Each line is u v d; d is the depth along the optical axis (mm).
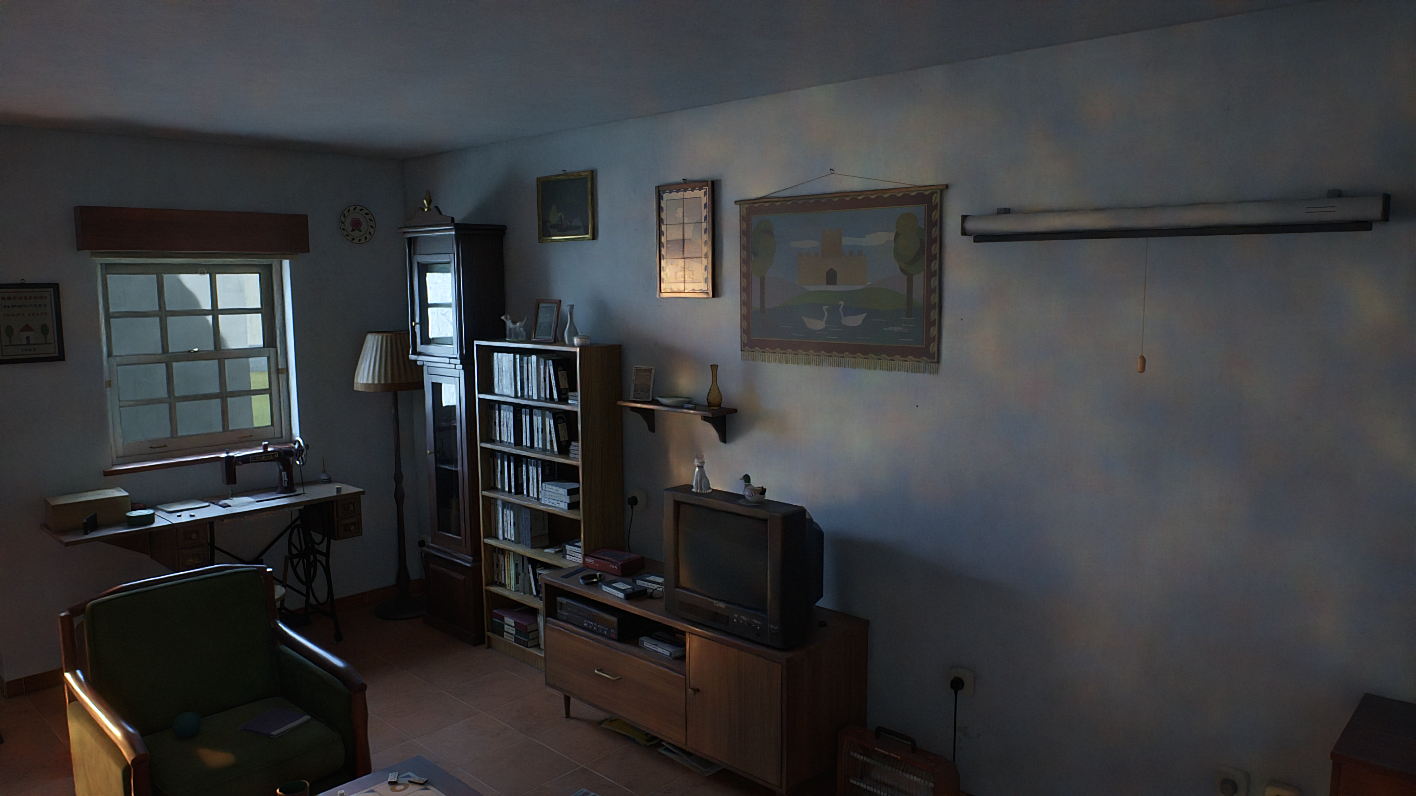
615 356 4256
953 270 3148
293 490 4857
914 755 3091
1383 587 2404
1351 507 2437
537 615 4602
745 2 2391
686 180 3935
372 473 5460
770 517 3119
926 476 3291
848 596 3567
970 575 3210
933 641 3333
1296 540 2531
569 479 4615
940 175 3148
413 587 5697
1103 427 2858
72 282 4314
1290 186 2464
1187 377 2682
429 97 3597
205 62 2975
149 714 3042
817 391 3577
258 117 3986
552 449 4413
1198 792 2763
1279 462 2542
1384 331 2353
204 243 4618
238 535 4942
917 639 3377
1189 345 2671
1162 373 2727
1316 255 2439
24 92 3390
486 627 4813
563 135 4445
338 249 5210
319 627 5138
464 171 5025
